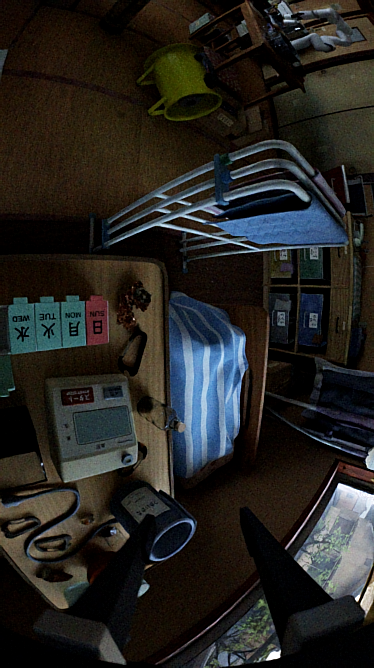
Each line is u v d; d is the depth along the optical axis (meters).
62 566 0.327
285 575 0.057
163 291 0.414
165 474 0.486
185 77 0.765
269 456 1.379
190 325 0.873
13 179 0.709
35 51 0.468
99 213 1.013
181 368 0.795
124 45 0.747
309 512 0.872
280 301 1.887
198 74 0.763
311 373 2.057
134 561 0.078
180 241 1.317
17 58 0.434
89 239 1.009
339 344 1.582
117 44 0.718
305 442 1.480
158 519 0.333
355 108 1.235
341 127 1.441
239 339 0.962
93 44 0.634
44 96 0.640
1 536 0.249
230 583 0.595
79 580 0.354
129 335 0.384
